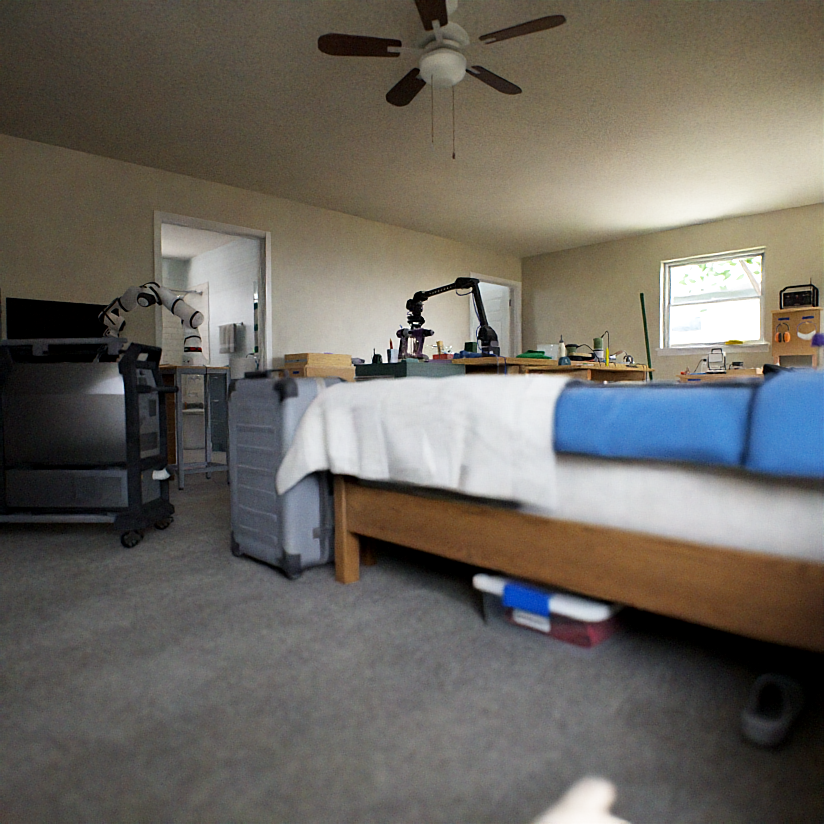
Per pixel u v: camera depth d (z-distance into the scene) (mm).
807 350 5553
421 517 1750
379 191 5322
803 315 5566
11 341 2595
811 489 1060
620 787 966
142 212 4609
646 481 1287
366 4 2676
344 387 1934
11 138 3965
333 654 1489
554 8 2704
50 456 2491
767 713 1154
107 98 3499
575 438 1308
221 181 5001
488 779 995
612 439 1249
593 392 1326
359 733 1137
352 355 6103
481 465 1488
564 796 947
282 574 2146
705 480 1197
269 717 1193
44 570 2170
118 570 2182
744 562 1118
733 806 908
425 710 1221
